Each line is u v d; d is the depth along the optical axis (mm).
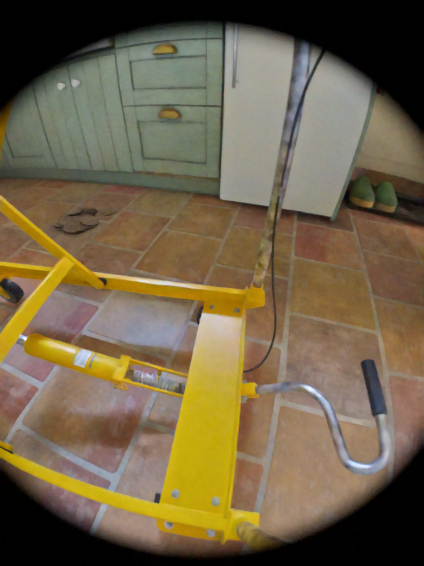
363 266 794
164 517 251
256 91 715
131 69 809
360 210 1064
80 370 426
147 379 442
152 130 971
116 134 1019
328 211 927
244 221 995
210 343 469
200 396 398
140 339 599
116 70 817
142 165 1097
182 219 1009
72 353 427
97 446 428
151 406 487
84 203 1137
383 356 554
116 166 1140
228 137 851
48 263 816
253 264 800
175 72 784
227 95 750
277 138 802
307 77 230
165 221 1000
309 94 672
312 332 609
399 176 1168
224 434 355
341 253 842
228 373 426
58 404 482
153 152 1043
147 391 508
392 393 486
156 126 954
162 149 1021
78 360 424
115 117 963
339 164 793
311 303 678
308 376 527
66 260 497
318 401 322
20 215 439
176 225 976
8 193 1300
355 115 667
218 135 904
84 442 432
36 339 425
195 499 294
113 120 975
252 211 1055
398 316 638
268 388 381
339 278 750
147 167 1097
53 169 1336
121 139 1031
